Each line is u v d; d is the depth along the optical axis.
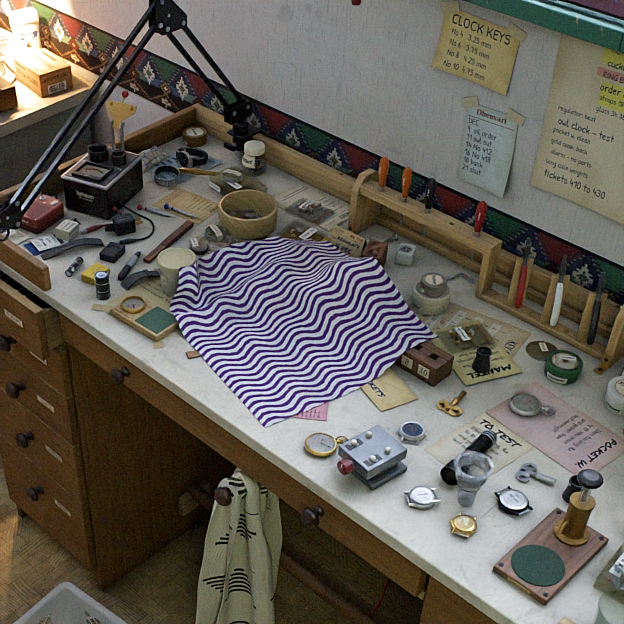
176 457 2.474
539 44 1.665
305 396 1.695
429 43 1.820
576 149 1.706
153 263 1.982
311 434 1.617
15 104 2.518
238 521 1.748
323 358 1.766
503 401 1.680
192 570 2.592
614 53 1.578
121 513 2.431
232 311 1.853
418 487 1.530
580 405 1.670
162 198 2.149
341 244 1.991
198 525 2.699
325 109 2.081
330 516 1.588
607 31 1.492
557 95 1.683
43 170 2.658
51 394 2.143
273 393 1.701
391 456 1.526
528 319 1.819
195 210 2.115
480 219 1.800
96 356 1.910
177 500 2.576
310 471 1.575
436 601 1.487
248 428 1.646
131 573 2.589
